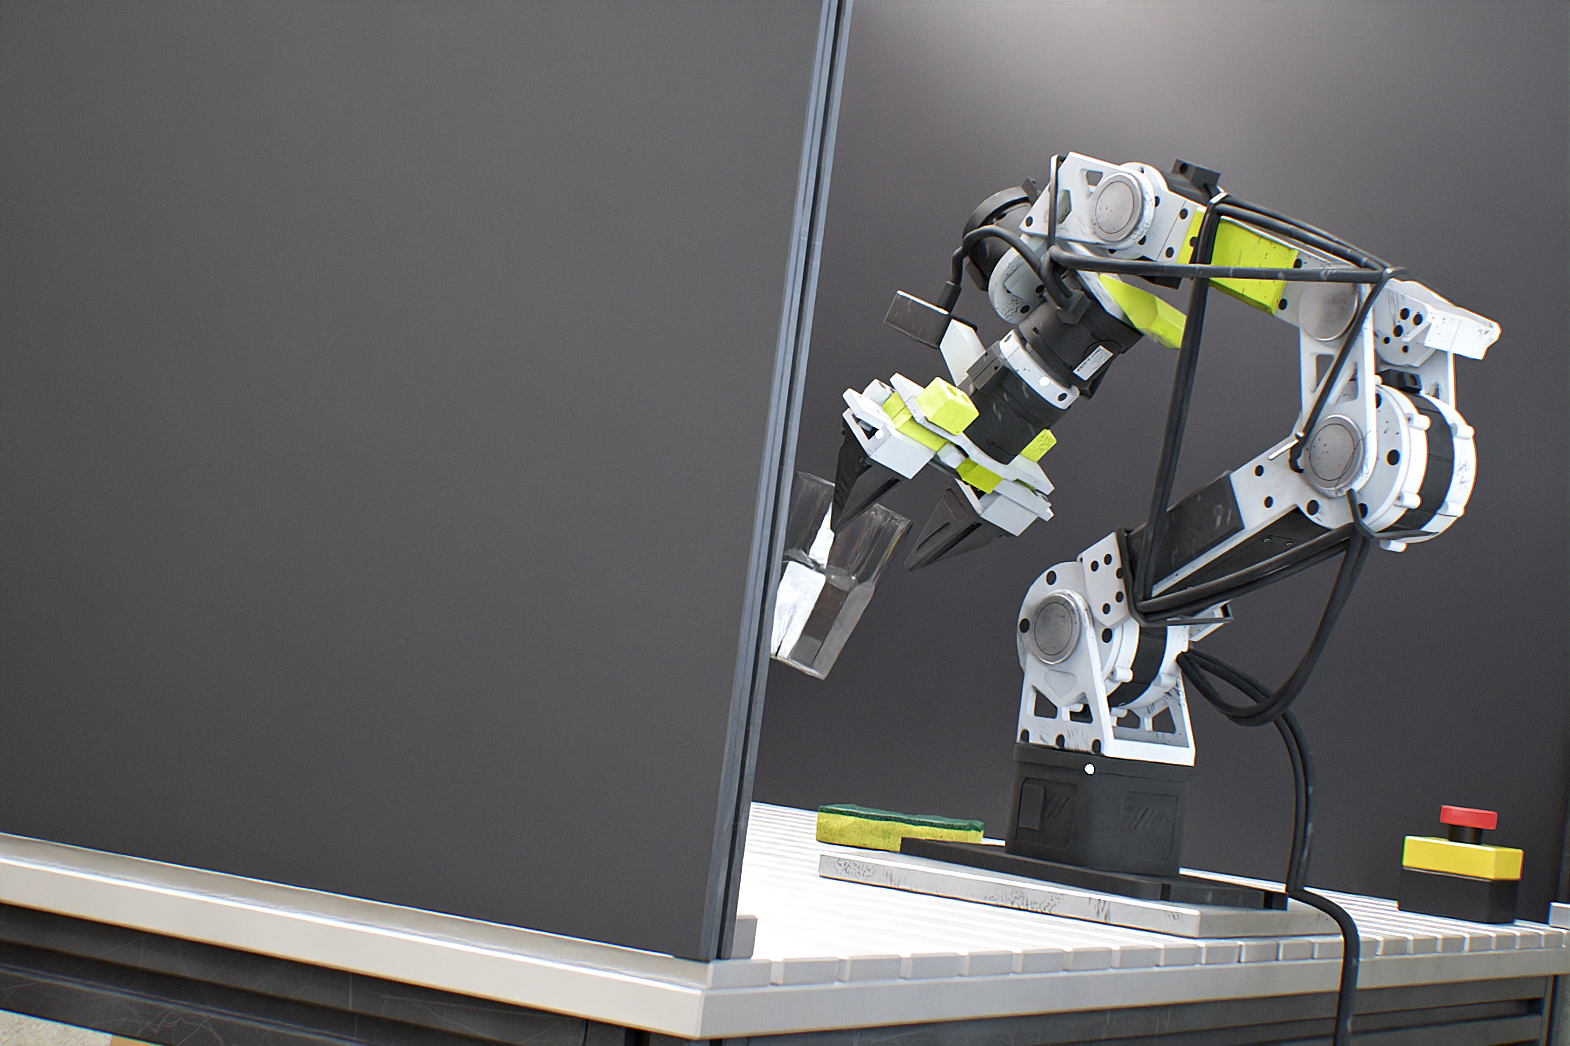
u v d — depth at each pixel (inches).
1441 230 99.41
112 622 57.26
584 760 52.15
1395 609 98.86
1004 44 107.45
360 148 55.67
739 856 51.53
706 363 51.81
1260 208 72.78
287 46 56.68
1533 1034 92.44
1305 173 101.77
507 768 52.86
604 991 51.80
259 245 56.53
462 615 53.61
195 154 57.45
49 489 58.30
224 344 56.68
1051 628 76.00
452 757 53.41
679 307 52.17
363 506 54.84
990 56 107.66
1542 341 97.50
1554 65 98.21
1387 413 69.61
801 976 53.65
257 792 55.30
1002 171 106.99
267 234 56.46
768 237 51.49
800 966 53.59
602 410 52.69
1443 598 98.16
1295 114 102.15
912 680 106.65
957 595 106.17
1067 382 79.58
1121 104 105.13
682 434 51.89
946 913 68.15
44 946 58.06
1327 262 71.46
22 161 59.45
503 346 53.77
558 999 52.20
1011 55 107.28
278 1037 55.33
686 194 52.33
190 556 56.55
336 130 55.96
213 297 56.91
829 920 62.23
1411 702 98.31
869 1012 55.87
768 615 51.67
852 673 107.77
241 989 55.86
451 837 53.26
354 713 54.48
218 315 56.81
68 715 57.53
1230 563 73.77
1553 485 96.87
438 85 54.99
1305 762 74.25
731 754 51.03
